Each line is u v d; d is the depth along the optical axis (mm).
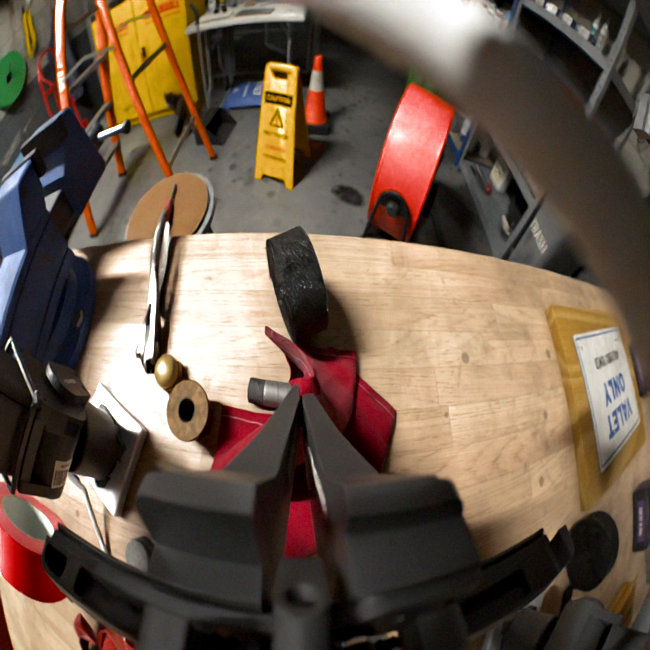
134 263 294
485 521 233
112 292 273
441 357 302
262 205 1561
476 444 266
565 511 237
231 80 2176
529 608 173
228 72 2101
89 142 226
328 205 1624
